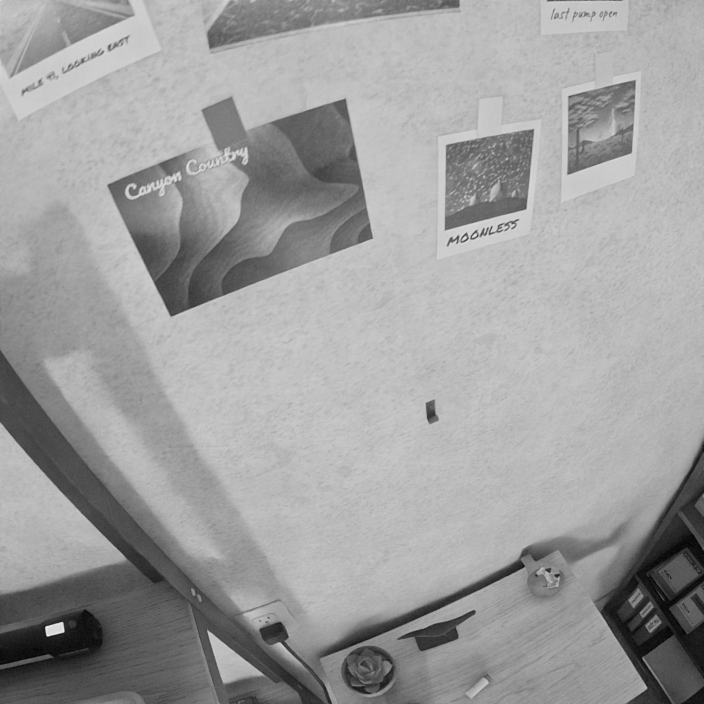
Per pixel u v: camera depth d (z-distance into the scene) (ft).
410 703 2.470
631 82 1.251
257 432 1.561
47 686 1.462
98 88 0.862
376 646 2.633
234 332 1.314
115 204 1.009
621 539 3.851
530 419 2.075
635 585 4.983
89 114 0.885
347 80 1.027
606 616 5.379
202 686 1.465
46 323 1.106
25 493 1.380
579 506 2.926
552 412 2.110
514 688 2.529
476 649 2.733
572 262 1.602
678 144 1.456
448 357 1.659
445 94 1.118
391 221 1.279
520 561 3.133
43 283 1.049
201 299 1.220
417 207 1.280
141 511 1.599
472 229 1.378
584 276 1.664
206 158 1.024
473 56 1.080
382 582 2.550
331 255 1.279
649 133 1.388
